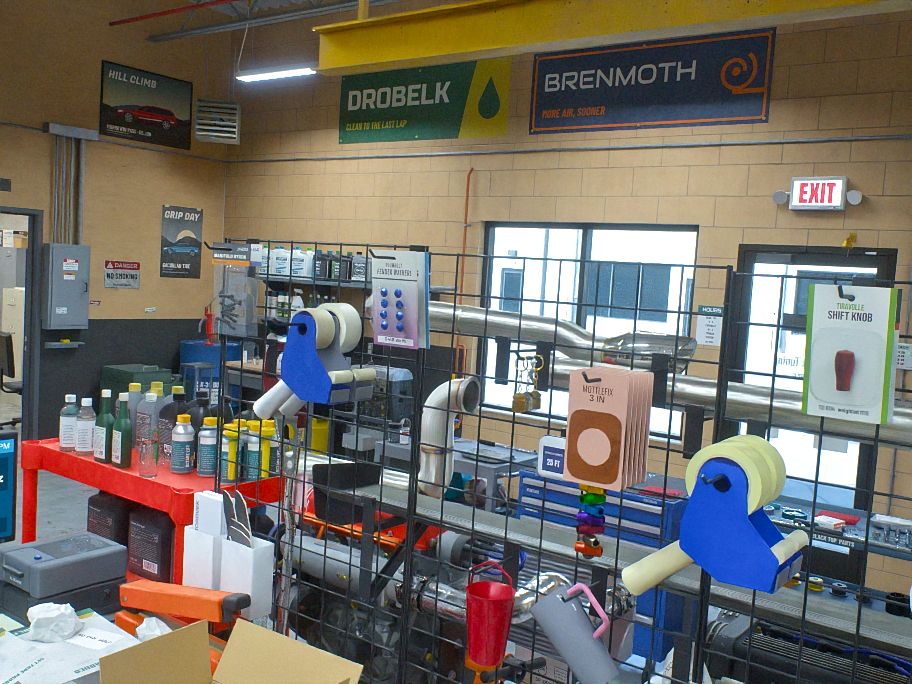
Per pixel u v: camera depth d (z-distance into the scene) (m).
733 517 1.249
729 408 1.432
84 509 6.182
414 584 2.131
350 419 7.098
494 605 1.549
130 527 2.845
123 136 7.825
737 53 5.695
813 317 1.252
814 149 5.435
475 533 1.691
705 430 5.889
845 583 3.915
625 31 2.387
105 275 7.816
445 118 7.105
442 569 2.388
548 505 4.196
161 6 8.011
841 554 5.397
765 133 5.609
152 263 8.189
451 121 7.072
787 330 5.560
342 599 2.546
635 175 6.146
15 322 10.005
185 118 8.322
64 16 7.297
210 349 8.119
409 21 2.885
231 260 2.002
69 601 2.139
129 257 7.991
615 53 6.209
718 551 1.264
